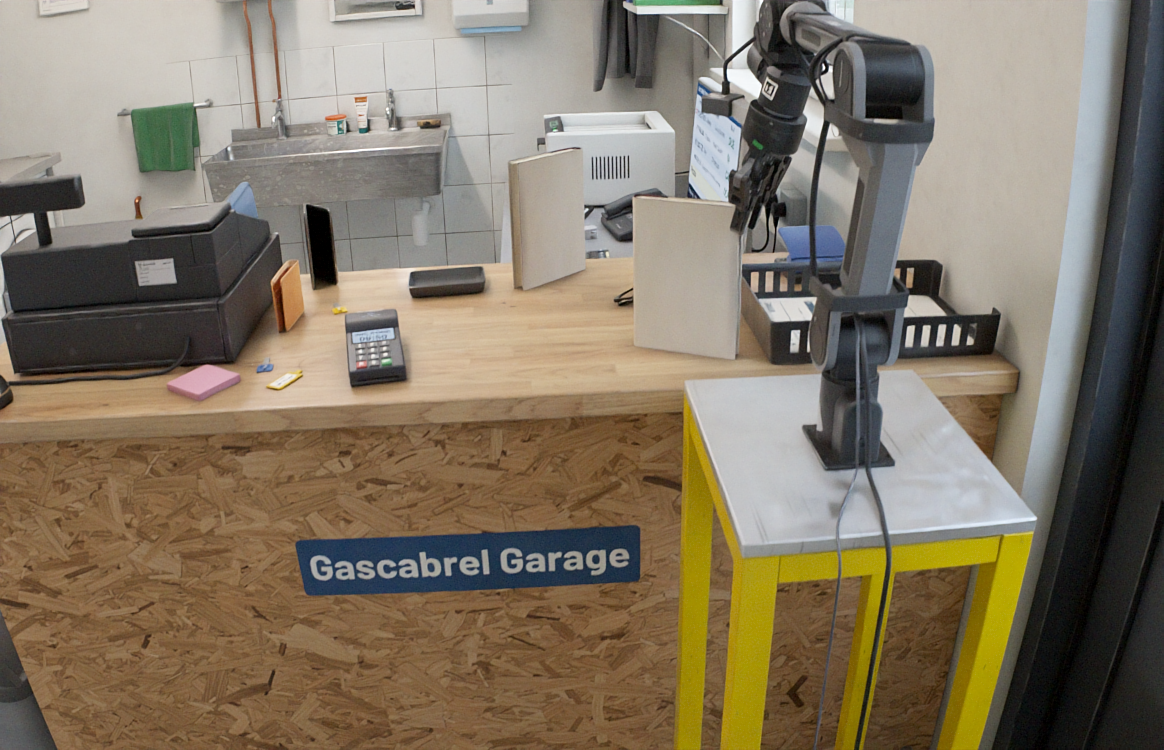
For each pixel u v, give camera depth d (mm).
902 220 922
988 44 1324
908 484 996
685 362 1357
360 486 1353
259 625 1441
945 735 1074
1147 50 1028
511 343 1432
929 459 1043
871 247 935
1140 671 1234
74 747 1531
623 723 1573
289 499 1354
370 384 1312
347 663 1481
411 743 1561
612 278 1689
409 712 1531
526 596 1450
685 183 3277
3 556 1361
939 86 1517
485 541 1404
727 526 996
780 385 1224
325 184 3473
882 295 973
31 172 3336
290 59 3673
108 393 1303
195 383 1302
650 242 1340
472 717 1544
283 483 1342
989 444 1405
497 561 1420
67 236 1365
